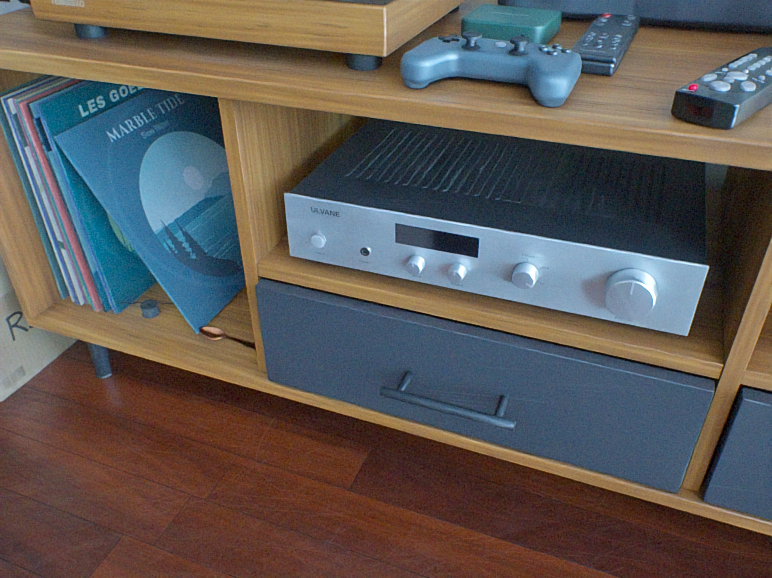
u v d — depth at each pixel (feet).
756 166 1.688
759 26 2.391
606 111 1.840
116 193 2.986
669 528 2.822
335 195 2.425
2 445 3.242
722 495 2.307
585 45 2.140
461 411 2.362
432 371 2.499
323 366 2.706
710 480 2.294
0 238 3.037
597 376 2.235
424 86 2.002
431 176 2.542
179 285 3.139
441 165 2.621
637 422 2.275
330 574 2.668
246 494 2.990
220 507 2.935
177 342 3.120
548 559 2.711
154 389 3.549
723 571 2.659
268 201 2.600
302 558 2.728
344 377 2.695
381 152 2.729
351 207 2.354
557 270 2.194
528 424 2.463
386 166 2.619
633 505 2.918
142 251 3.021
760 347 2.166
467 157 2.680
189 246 3.245
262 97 2.115
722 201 2.949
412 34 2.180
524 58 1.936
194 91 2.199
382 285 2.479
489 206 2.343
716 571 2.660
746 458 2.190
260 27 2.129
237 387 3.554
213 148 3.537
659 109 1.848
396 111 1.971
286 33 2.105
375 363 2.588
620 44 2.150
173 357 3.037
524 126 1.853
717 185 3.314
